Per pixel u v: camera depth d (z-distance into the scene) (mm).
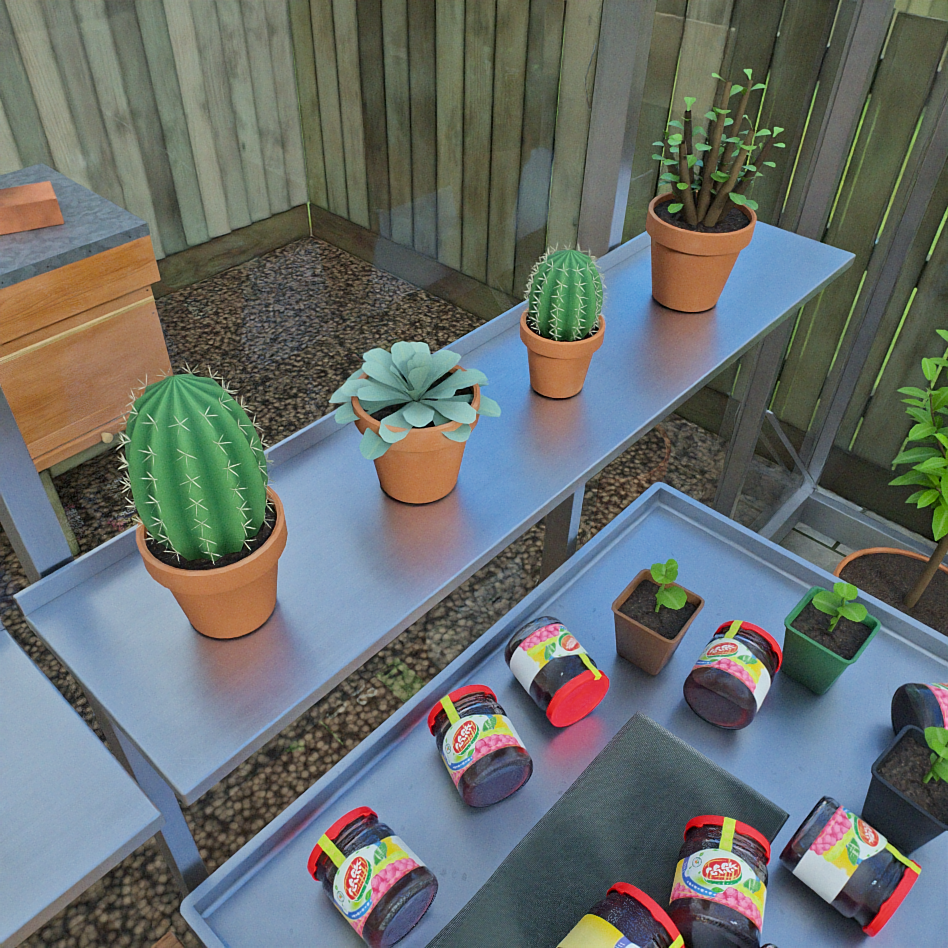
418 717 1021
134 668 513
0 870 422
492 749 899
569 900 865
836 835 836
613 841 912
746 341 798
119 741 674
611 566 1214
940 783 884
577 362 695
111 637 530
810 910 866
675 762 982
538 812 938
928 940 846
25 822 441
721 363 772
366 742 966
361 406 587
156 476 434
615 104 804
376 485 639
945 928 855
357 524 608
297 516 613
